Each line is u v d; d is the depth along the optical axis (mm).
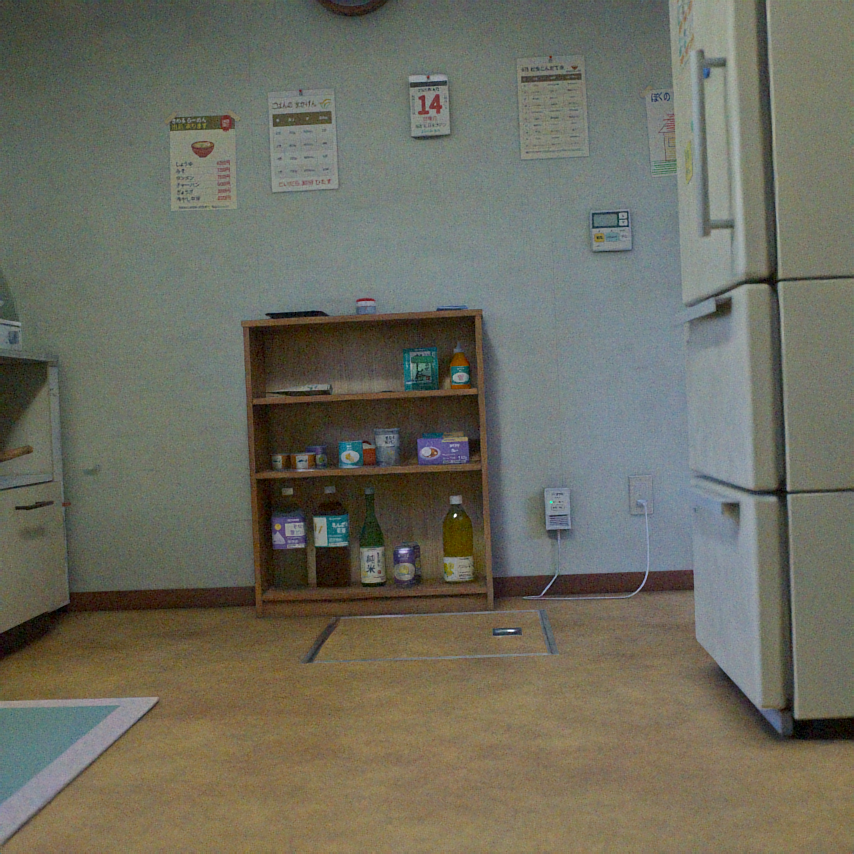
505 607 3498
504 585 3687
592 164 3653
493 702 2387
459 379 3564
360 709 2378
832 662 2000
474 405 3678
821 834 1586
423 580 3653
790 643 2021
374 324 3613
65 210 3737
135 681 2719
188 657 2968
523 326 3674
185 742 2188
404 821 1718
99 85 3723
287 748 2122
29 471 3410
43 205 3740
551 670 2649
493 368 3682
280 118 3693
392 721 2276
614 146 3649
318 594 3488
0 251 3750
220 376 3724
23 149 3739
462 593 3467
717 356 2227
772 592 2003
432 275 3685
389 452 3555
